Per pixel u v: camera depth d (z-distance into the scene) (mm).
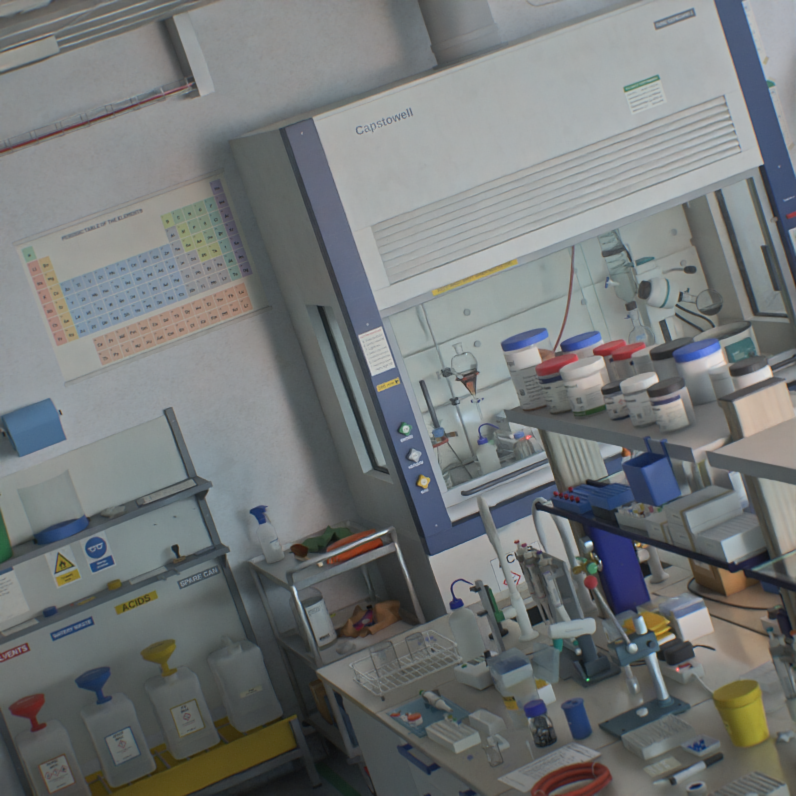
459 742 5257
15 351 8028
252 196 8179
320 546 8106
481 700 5586
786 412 4613
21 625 8035
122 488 8167
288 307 8293
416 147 7531
